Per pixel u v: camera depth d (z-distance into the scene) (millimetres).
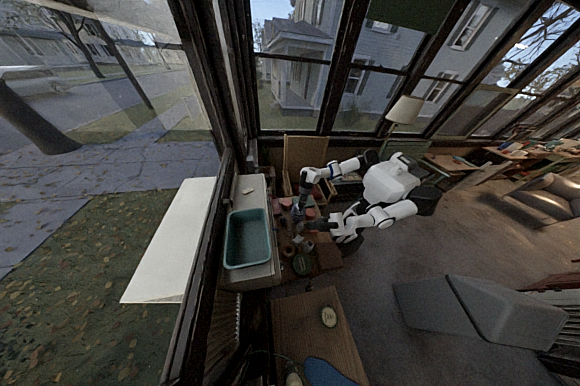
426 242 1812
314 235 961
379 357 1036
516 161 2361
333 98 1447
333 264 760
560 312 639
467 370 1014
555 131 2739
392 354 1052
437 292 981
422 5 1025
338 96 1440
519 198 2208
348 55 1184
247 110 1330
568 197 2027
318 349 506
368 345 1080
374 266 1537
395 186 707
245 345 442
